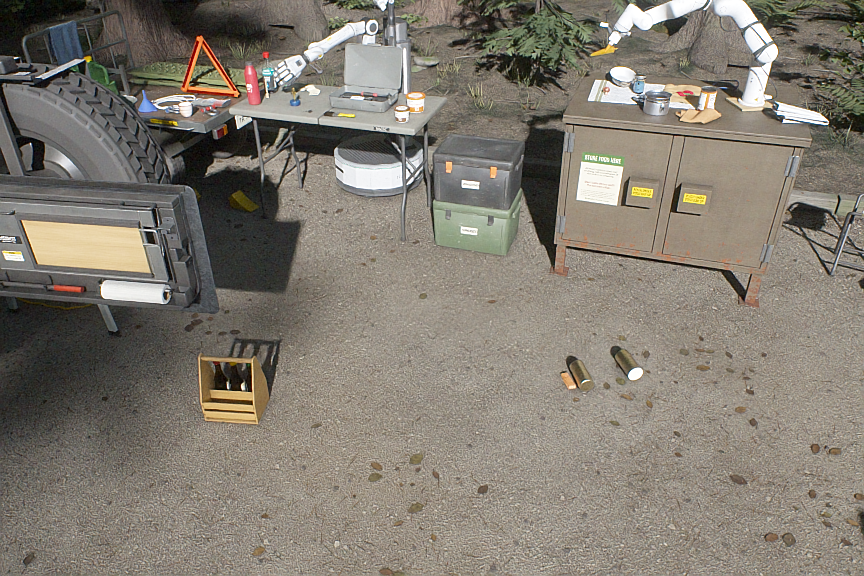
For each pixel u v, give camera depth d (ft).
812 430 9.616
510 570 7.828
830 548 8.042
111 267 7.712
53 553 8.079
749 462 9.146
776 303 12.237
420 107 13.433
